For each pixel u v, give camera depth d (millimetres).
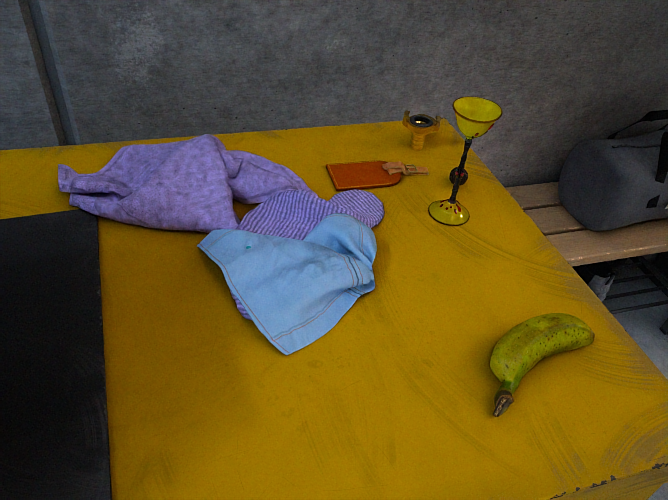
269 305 557
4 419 459
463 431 489
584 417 509
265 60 1147
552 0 1238
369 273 602
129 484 432
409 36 1200
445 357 548
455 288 622
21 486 420
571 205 1480
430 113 1349
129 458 448
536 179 1604
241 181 686
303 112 1252
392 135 864
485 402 513
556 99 1428
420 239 681
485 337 571
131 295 577
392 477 452
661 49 1414
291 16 1102
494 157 1502
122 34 1038
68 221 648
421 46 1224
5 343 515
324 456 462
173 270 609
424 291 614
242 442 465
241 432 472
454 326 579
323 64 1188
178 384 502
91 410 471
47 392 480
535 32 1280
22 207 668
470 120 607
